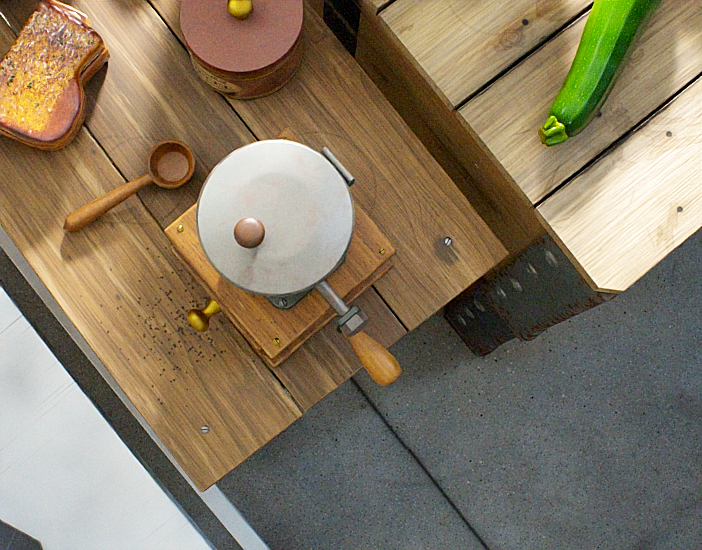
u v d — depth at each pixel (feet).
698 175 3.556
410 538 6.217
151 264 3.763
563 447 6.283
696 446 6.298
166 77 3.825
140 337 3.739
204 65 3.575
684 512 6.260
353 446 6.260
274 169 3.059
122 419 6.247
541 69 3.578
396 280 3.776
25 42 3.666
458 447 6.271
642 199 3.545
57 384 4.085
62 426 4.071
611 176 3.550
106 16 3.842
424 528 6.224
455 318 6.145
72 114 3.655
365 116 3.827
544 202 3.537
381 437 6.268
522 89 3.570
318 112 3.825
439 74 3.569
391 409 6.284
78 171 3.788
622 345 6.344
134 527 4.042
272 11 3.533
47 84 3.656
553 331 6.344
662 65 3.589
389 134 3.823
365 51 4.104
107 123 3.806
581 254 3.524
